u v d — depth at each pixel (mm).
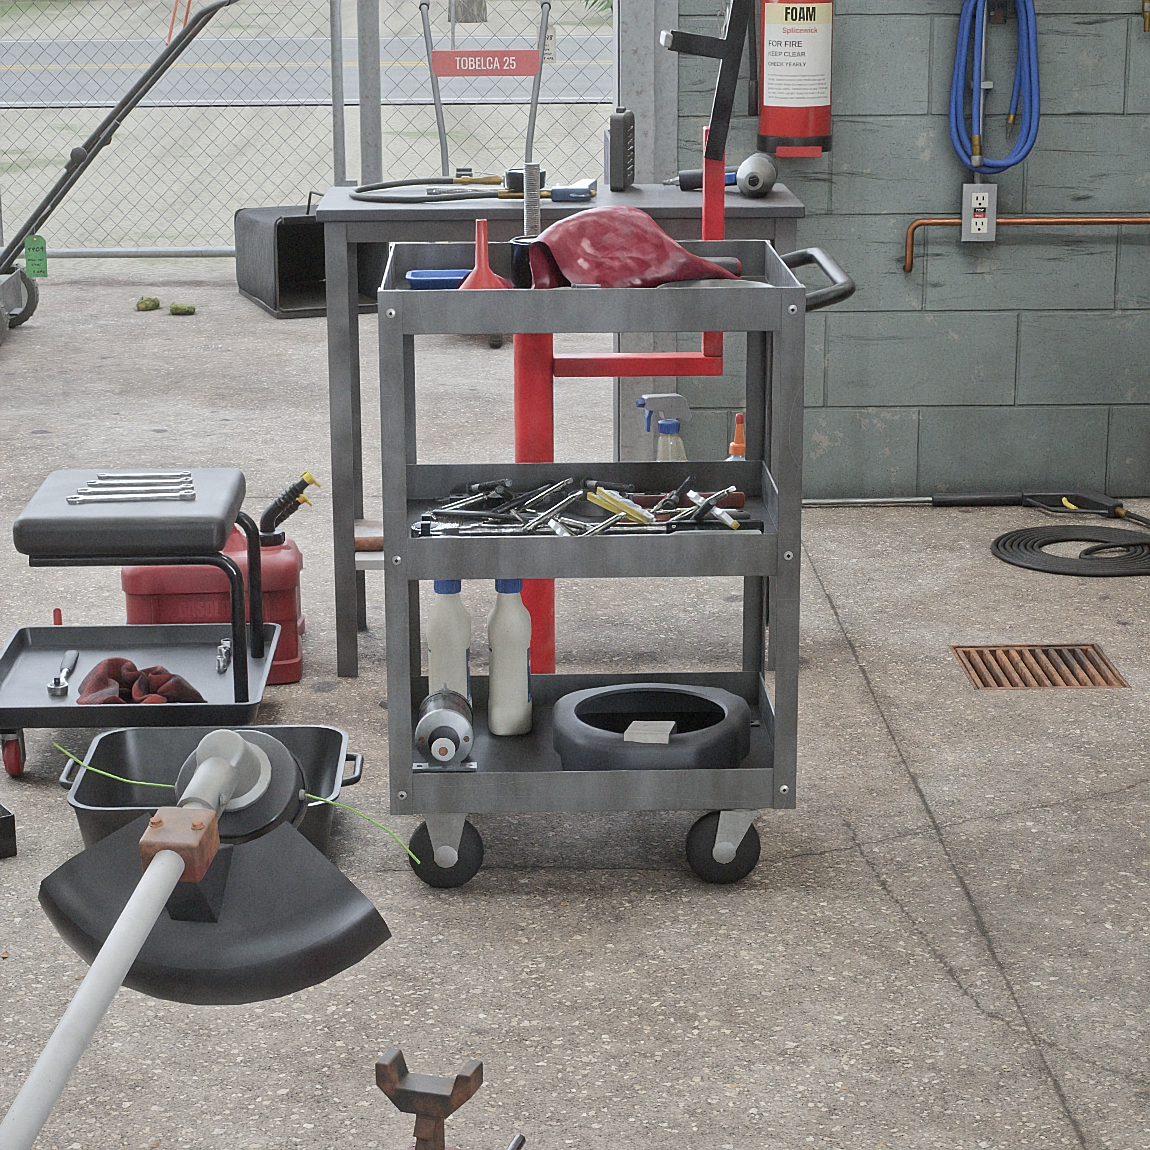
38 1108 1727
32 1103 1727
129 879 2099
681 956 3192
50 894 2111
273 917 2066
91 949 2093
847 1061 2906
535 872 3465
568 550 3253
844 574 4940
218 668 4017
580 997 3076
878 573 4946
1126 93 5307
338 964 2081
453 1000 3070
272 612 4245
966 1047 2939
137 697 3839
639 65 5162
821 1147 2709
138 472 4005
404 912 3332
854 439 5480
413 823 3647
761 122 5181
